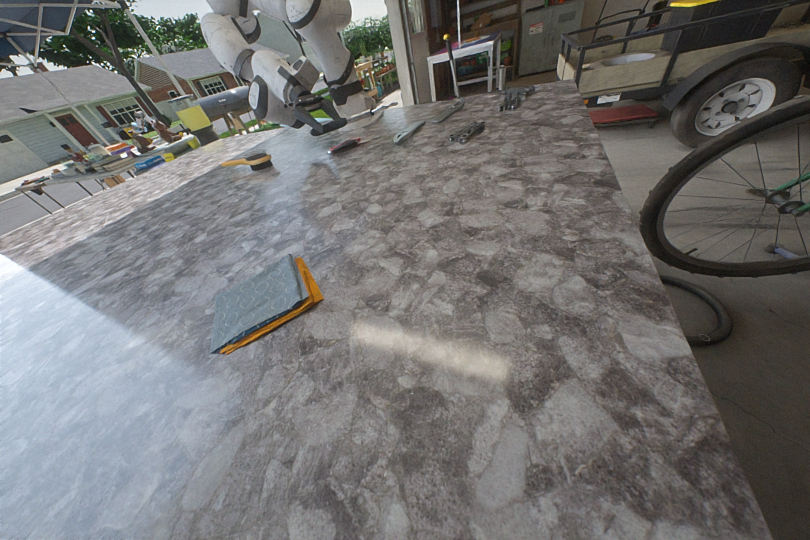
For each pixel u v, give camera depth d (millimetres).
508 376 196
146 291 413
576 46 1816
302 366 244
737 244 1177
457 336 231
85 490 204
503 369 201
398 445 179
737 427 738
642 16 2235
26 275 588
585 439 159
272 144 1083
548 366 195
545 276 258
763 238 1170
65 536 183
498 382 195
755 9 1419
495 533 139
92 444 233
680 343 187
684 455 145
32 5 2523
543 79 4306
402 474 167
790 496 629
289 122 817
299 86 680
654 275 232
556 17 4113
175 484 192
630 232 276
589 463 151
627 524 131
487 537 138
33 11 2696
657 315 205
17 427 266
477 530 141
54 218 967
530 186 388
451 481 159
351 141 754
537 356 202
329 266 352
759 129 672
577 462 152
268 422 211
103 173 2506
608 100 1893
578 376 186
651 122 2160
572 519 136
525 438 166
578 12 4000
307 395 221
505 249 300
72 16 2550
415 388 205
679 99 1639
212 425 220
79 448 233
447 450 171
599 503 138
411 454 173
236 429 213
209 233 530
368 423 194
